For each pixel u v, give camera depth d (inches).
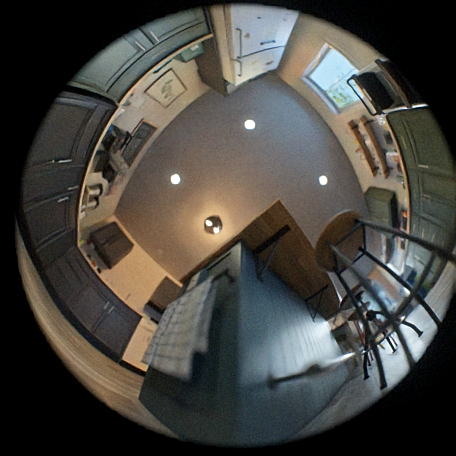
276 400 3.43
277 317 16.01
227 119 66.88
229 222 92.07
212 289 16.67
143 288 78.40
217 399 3.26
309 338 17.85
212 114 65.18
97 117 11.03
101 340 17.28
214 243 98.04
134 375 13.45
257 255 28.98
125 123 35.45
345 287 15.10
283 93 56.89
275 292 22.52
